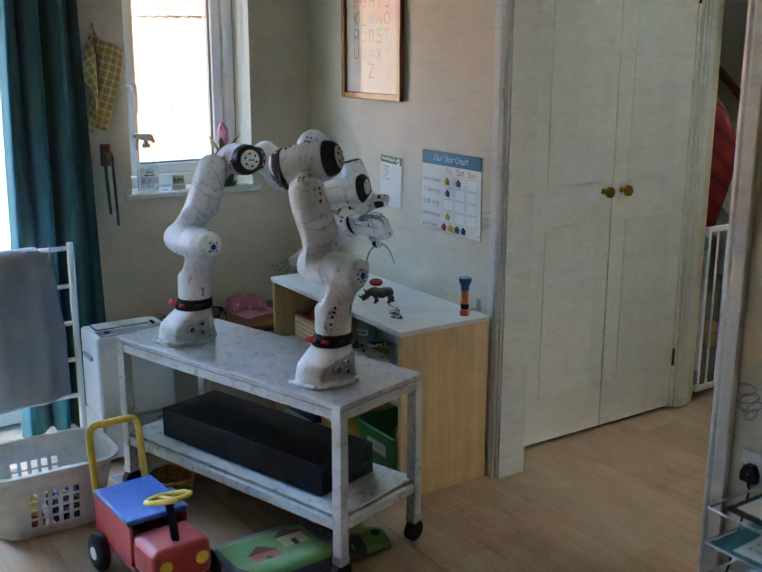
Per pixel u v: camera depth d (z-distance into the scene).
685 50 3.879
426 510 3.333
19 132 3.579
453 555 3.038
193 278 3.268
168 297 4.201
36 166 3.654
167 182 4.255
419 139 3.714
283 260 4.475
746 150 2.484
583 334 3.887
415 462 3.042
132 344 3.302
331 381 2.879
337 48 4.129
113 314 4.081
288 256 4.485
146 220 4.075
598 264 3.856
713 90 4.014
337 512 2.798
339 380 2.897
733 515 2.692
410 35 3.675
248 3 4.125
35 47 3.498
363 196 3.144
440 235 3.681
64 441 3.388
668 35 3.805
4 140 3.577
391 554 3.043
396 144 3.850
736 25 4.825
